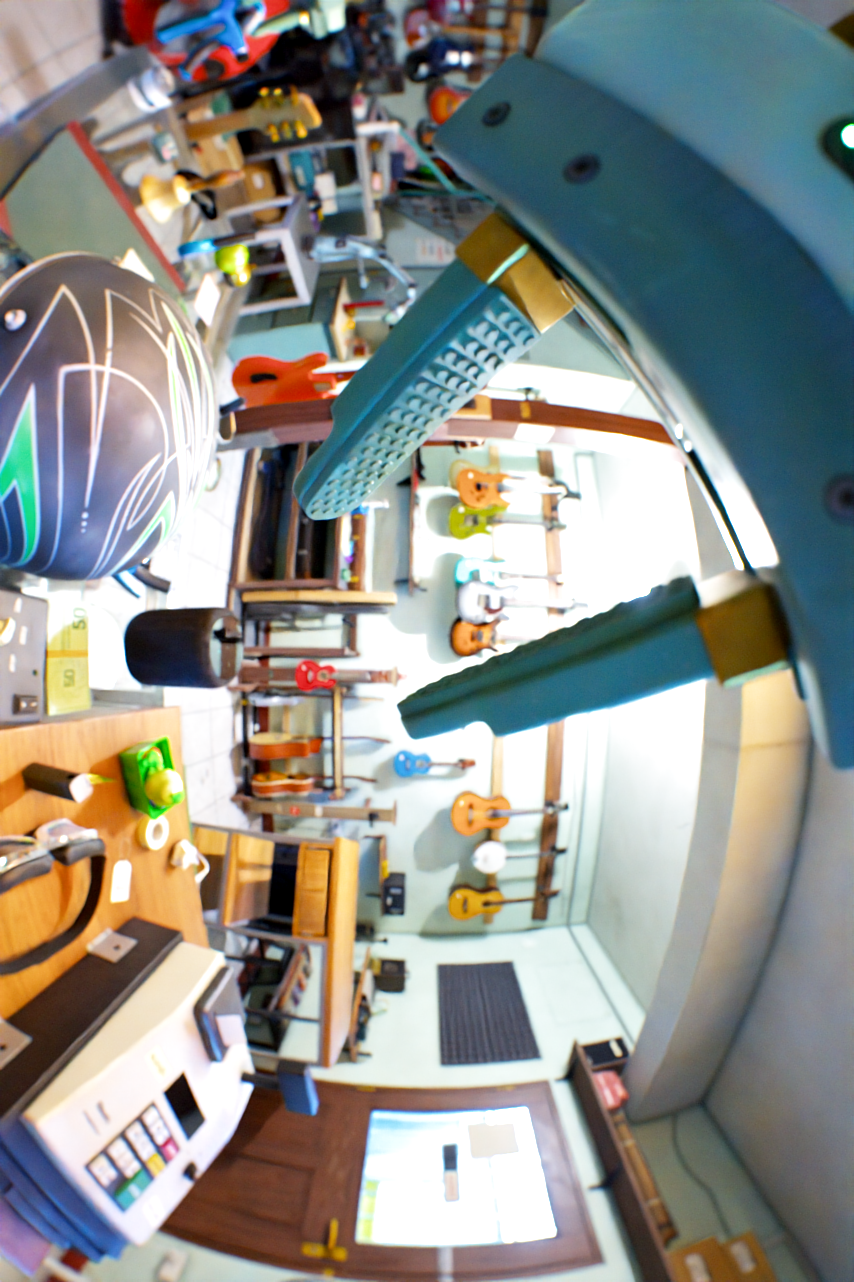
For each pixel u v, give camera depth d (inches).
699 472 2.15
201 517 75.36
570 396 88.04
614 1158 25.98
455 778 107.97
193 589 74.79
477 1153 33.80
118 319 5.61
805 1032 23.48
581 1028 61.08
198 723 77.07
